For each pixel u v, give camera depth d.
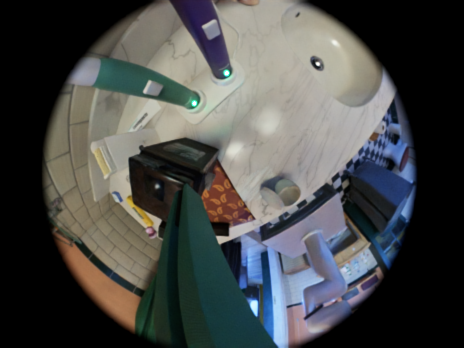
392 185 0.303
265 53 0.116
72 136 0.076
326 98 0.131
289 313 0.609
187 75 0.146
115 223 0.413
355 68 0.117
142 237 0.507
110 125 0.166
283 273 1.263
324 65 0.183
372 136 0.391
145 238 0.519
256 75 0.138
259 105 0.161
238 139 0.190
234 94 0.157
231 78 0.127
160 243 0.577
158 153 0.094
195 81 0.142
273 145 0.187
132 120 0.188
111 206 0.437
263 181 0.220
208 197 0.250
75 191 0.132
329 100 0.131
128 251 0.377
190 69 0.140
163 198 0.085
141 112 0.172
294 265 1.171
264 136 0.182
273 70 0.129
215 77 0.137
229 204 0.252
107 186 0.295
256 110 0.165
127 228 0.462
